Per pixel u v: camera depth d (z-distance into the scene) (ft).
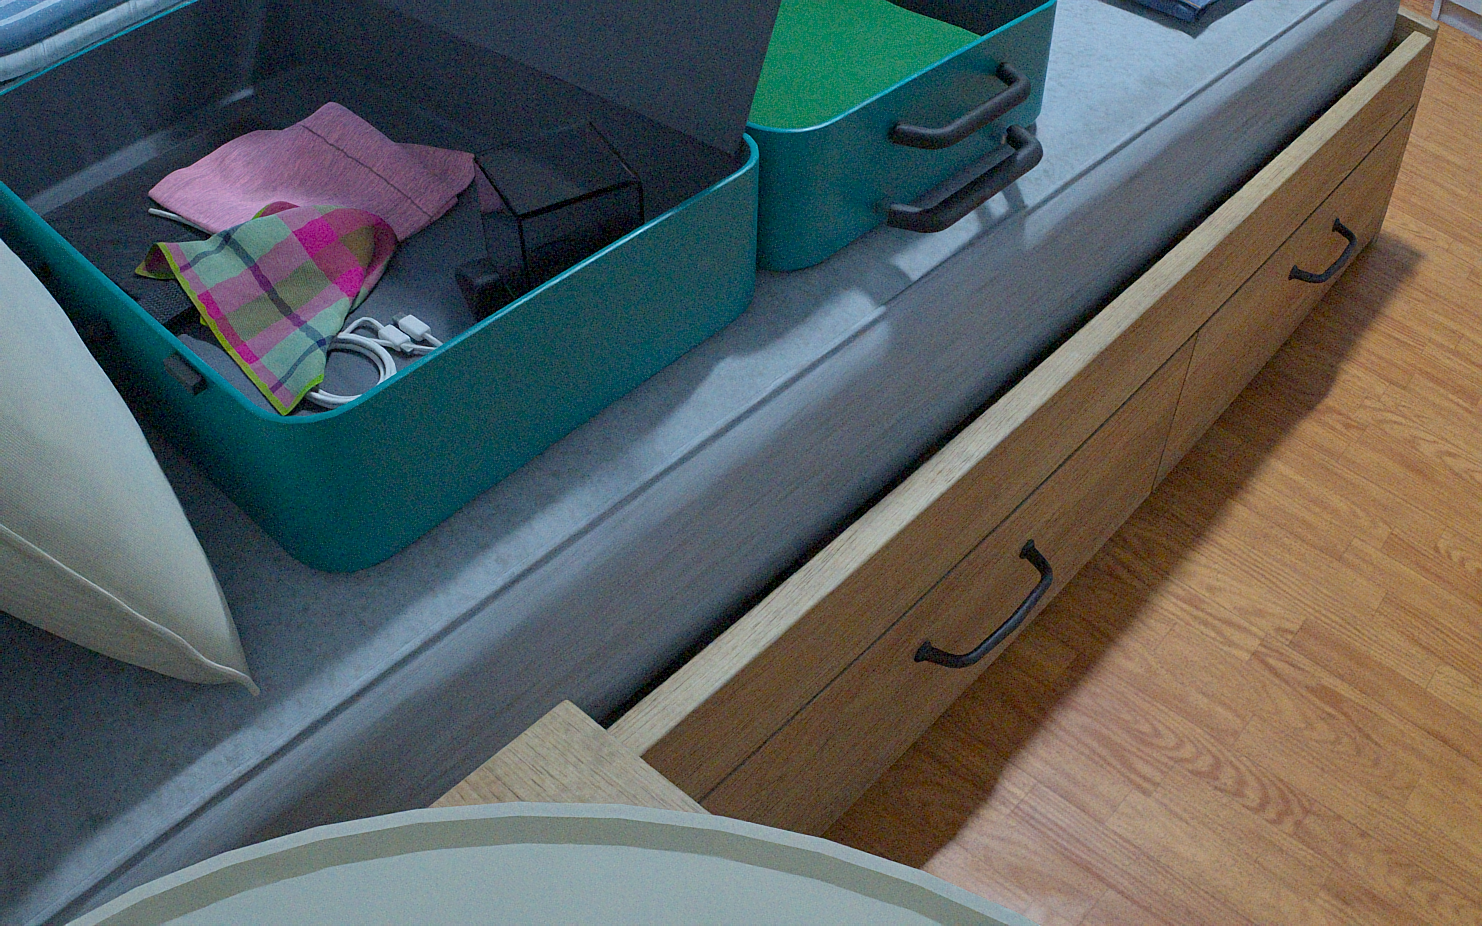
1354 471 5.130
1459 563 4.756
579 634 2.555
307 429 2.022
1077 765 4.109
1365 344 5.761
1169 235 4.140
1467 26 8.717
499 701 2.451
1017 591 4.090
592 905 0.542
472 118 3.281
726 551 2.850
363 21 3.389
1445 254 6.380
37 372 1.723
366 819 0.459
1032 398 3.452
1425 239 6.474
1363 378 5.577
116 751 2.007
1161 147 3.730
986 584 3.808
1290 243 4.824
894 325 2.995
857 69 3.265
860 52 3.346
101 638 1.868
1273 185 4.320
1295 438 5.268
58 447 1.712
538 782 1.913
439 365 2.149
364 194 3.005
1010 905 3.745
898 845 3.898
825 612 2.994
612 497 2.522
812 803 3.588
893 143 2.941
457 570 2.349
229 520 2.387
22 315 1.780
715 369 2.754
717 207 2.542
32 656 2.131
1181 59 3.935
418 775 2.360
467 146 3.277
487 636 2.349
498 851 0.494
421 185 3.020
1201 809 3.979
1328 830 3.902
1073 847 3.888
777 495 2.904
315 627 2.226
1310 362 5.645
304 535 2.193
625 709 3.652
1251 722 4.224
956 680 4.053
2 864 1.841
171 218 2.966
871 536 3.082
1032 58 3.277
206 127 3.381
